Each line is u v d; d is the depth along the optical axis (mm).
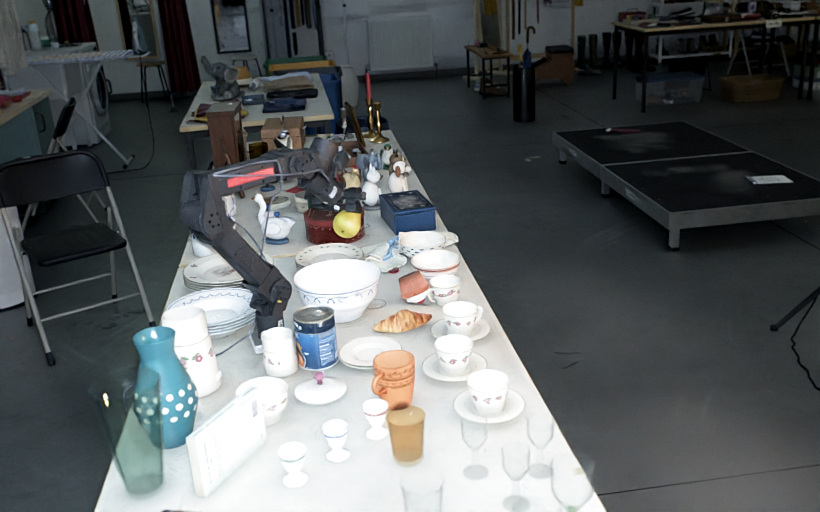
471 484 1372
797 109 7408
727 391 3021
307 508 1337
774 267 4074
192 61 8935
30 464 2826
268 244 2541
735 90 7804
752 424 2815
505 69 10403
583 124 7310
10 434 3013
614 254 4353
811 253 4217
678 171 4938
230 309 2026
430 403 1619
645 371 3189
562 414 2937
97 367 3469
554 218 4953
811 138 6410
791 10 7552
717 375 3132
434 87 9561
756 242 4403
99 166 3783
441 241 2348
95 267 4595
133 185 6197
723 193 4490
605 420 2886
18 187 3613
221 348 1893
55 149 5327
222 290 2069
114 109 9346
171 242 4923
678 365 3219
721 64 9986
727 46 10586
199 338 1662
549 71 9176
